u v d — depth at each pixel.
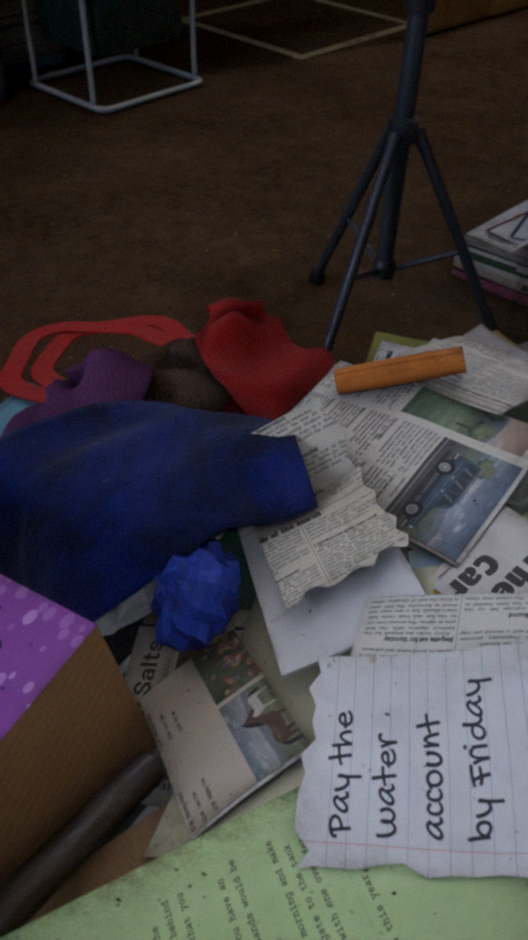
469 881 0.292
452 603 0.440
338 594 0.484
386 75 2.413
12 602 0.411
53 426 0.613
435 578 0.470
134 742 0.463
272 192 1.773
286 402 0.692
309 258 1.551
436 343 0.681
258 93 2.265
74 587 0.531
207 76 2.369
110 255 1.543
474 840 0.300
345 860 0.307
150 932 0.308
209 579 0.495
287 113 2.149
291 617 0.485
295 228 1.645
